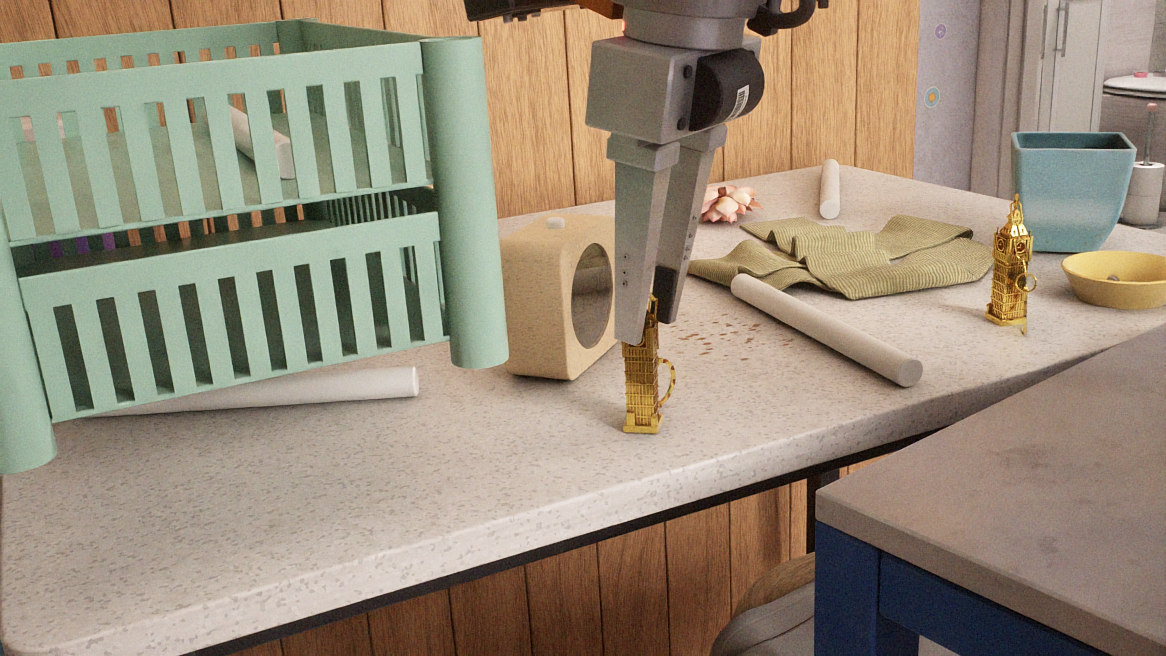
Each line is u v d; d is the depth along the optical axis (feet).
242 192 1.518
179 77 1.443
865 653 1.658
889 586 1.593
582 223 2.351
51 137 1.396
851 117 4.439
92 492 1.944
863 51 4.377
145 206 1.467
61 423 2.255
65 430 2.218
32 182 1.810
